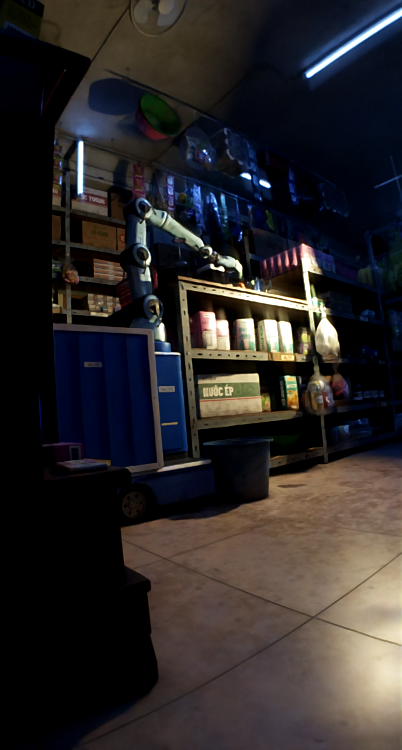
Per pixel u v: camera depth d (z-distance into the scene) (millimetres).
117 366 1310
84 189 3304
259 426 2793
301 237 4897
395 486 1464
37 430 413
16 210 420
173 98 2853
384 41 2252
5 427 392
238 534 1100
